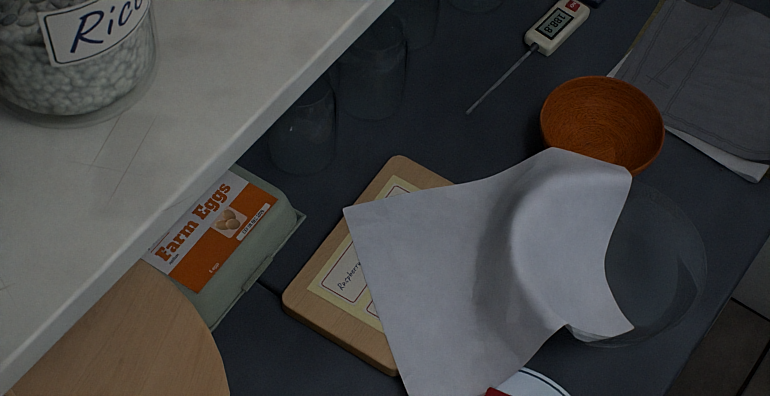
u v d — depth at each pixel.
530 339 1.044
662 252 1.172
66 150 0.700
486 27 1.315
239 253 1.066
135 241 0.674
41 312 0.644
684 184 1.216
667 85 1.268
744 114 1.251
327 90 1.257
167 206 0.685
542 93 1.270
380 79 1.269
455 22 1.317
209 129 0.714
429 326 1.096
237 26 0.758
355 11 0.770
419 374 1.070
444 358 1.080
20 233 0.669
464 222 1.155
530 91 1.271
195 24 0.757
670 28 1.318
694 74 1.276
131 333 0.846
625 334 1.121
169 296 0.864
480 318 1.094
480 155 1.223
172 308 0.858
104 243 0.668
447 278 1.123
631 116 1.224
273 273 1.137
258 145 1.215
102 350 0.837
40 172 0.691
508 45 1.303
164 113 0.718
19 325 0.639
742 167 1.220
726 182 1.220
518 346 1.054
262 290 1.126
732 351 2.094
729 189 1.216
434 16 1.320
